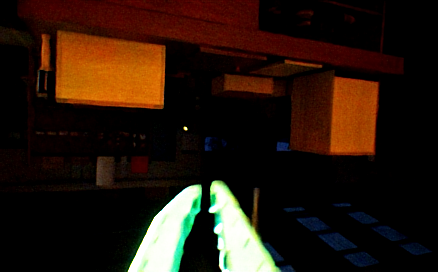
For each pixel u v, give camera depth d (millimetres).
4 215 8729
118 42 1347
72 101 1287
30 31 1285
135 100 1391
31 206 9973
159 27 1291
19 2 1087
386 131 8860
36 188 6275
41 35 1340
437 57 4325
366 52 1783
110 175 5150
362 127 1966
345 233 10849
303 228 10848
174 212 122
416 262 8989
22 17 1105
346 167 8309
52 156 4753
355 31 2128
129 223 9813
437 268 8406
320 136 1922
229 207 124
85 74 1301
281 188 14204
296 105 2145
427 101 6067
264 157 13728
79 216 9865
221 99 3994
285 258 8918
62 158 4871
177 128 7407
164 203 11503
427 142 8461
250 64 1693
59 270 7272
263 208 12093
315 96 1970
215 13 1459
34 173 6243
